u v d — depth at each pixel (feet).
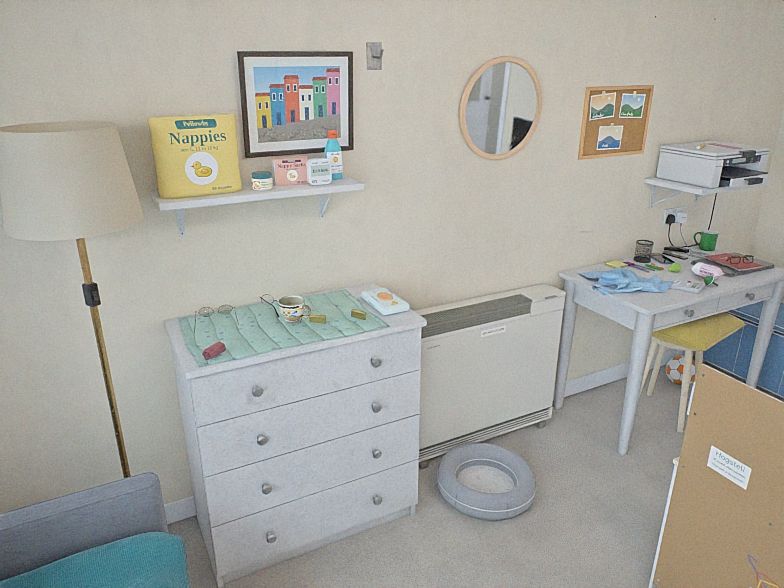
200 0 5.908
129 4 5.646
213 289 6.936
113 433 6.947
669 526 6.293
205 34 6.027
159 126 5.671
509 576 6.892
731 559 5.691
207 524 6.592
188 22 5.923
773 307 9.512
